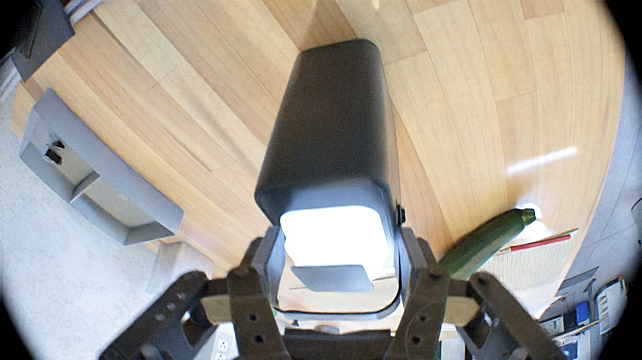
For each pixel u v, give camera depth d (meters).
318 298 0.630
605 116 0.196
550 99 0.205
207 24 0.202
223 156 0.316
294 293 0.631
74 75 0.239
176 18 0.197
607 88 0.173
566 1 0.134
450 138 0.261
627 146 1.148
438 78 0.217
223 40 0.212
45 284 0.379
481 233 0.348
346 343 0.077
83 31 0.199
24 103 0.272
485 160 0.275
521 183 0.292
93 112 0.281
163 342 0.077
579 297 3.621
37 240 0.392
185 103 0.264
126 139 0.311
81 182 0.401
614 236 1.979
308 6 0.187
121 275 0.556
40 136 0.321
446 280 0.099
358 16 0.189
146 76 0.241
